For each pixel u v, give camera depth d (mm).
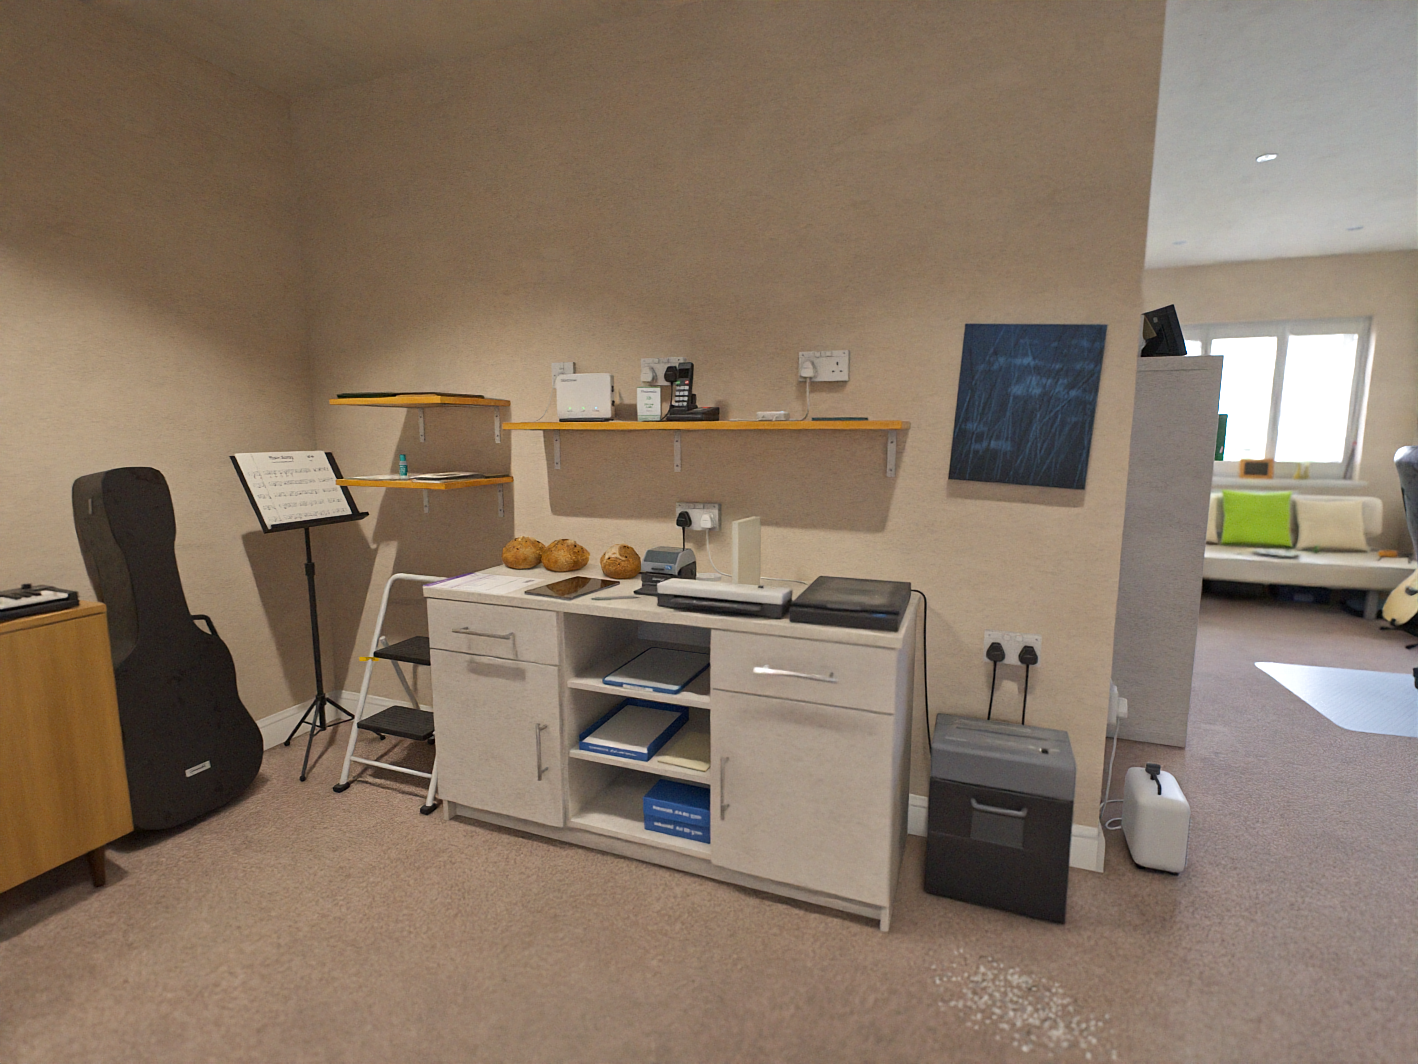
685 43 2104
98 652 1824
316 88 2605
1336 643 4045
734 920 1774
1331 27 2217
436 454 2657
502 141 2376
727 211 2125
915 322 1970
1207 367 2539
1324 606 4883
